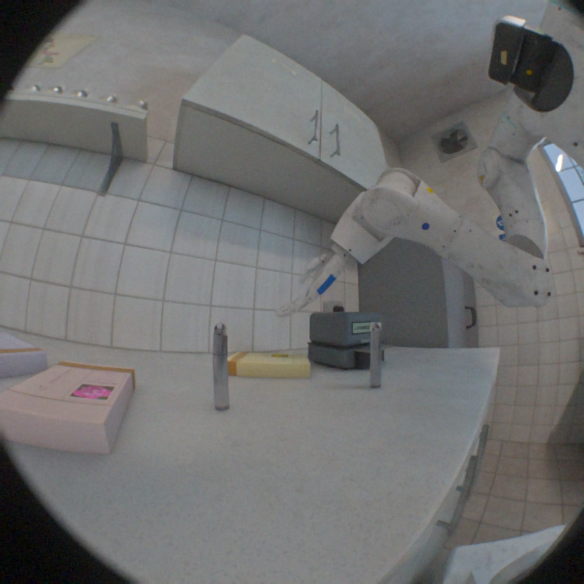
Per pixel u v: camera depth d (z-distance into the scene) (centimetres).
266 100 45.6
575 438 39.0
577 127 9.0
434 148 160.5
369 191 26.7
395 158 184.3
